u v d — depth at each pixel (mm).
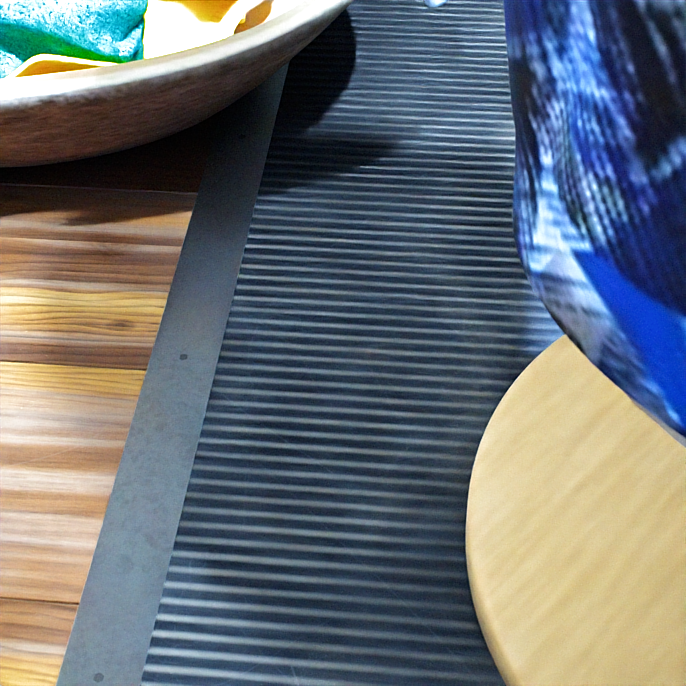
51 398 678
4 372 692
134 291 731
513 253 743
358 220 766
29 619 588
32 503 632
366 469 640
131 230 767
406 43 890
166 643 577
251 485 635
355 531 615
